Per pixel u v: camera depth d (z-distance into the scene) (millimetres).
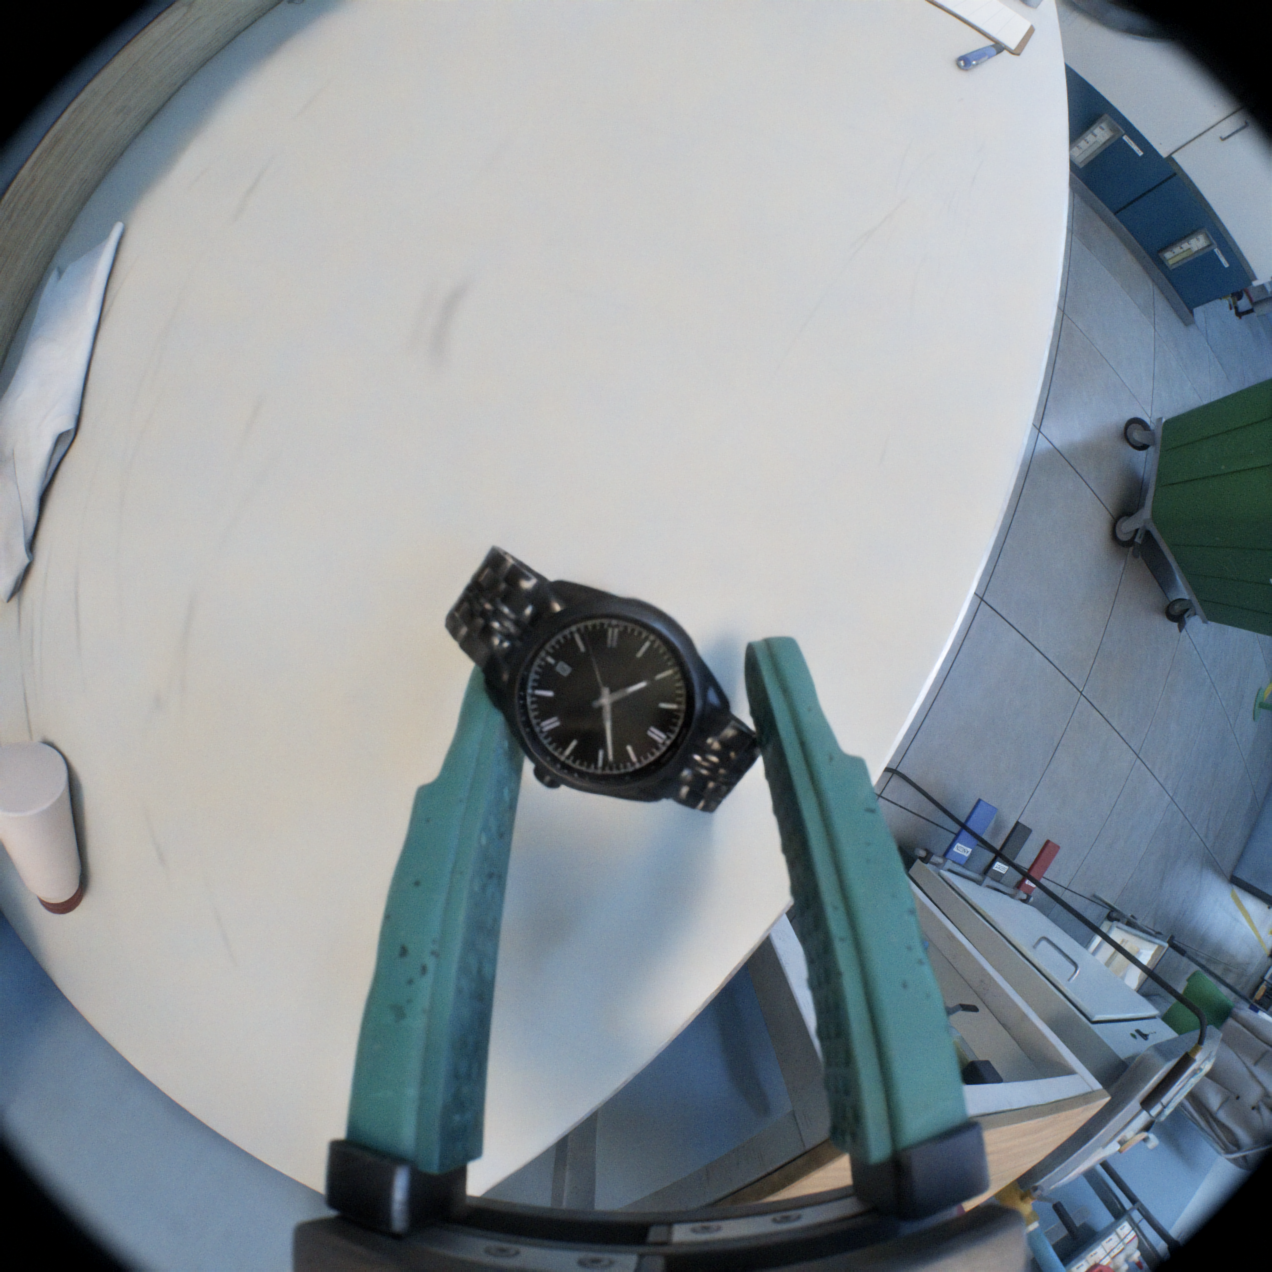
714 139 113
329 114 99
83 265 92
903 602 136
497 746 84
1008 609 1043
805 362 126
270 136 98
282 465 124
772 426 129
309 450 124
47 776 113
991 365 127
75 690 129
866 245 120
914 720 1067
